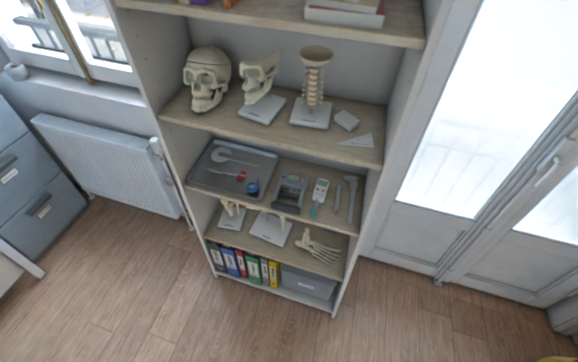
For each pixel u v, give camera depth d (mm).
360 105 972
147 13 809
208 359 1509
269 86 891
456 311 1672
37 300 1702
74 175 1947
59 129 1595
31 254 1799
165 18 884
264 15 621
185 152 1145
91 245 1940
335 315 1655
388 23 595
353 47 876
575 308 1494
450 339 1576
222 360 1506
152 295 1724
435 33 520
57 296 1717
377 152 820
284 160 1278
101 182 1895
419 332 1598
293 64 976
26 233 1744
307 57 818
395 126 713
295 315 1654
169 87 968
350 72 933
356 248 1077
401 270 1834
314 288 1546
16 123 1576
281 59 977
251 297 1719
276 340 1569
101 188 1953
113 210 2128
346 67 925
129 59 791
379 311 1670
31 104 1724
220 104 972
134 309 1671
